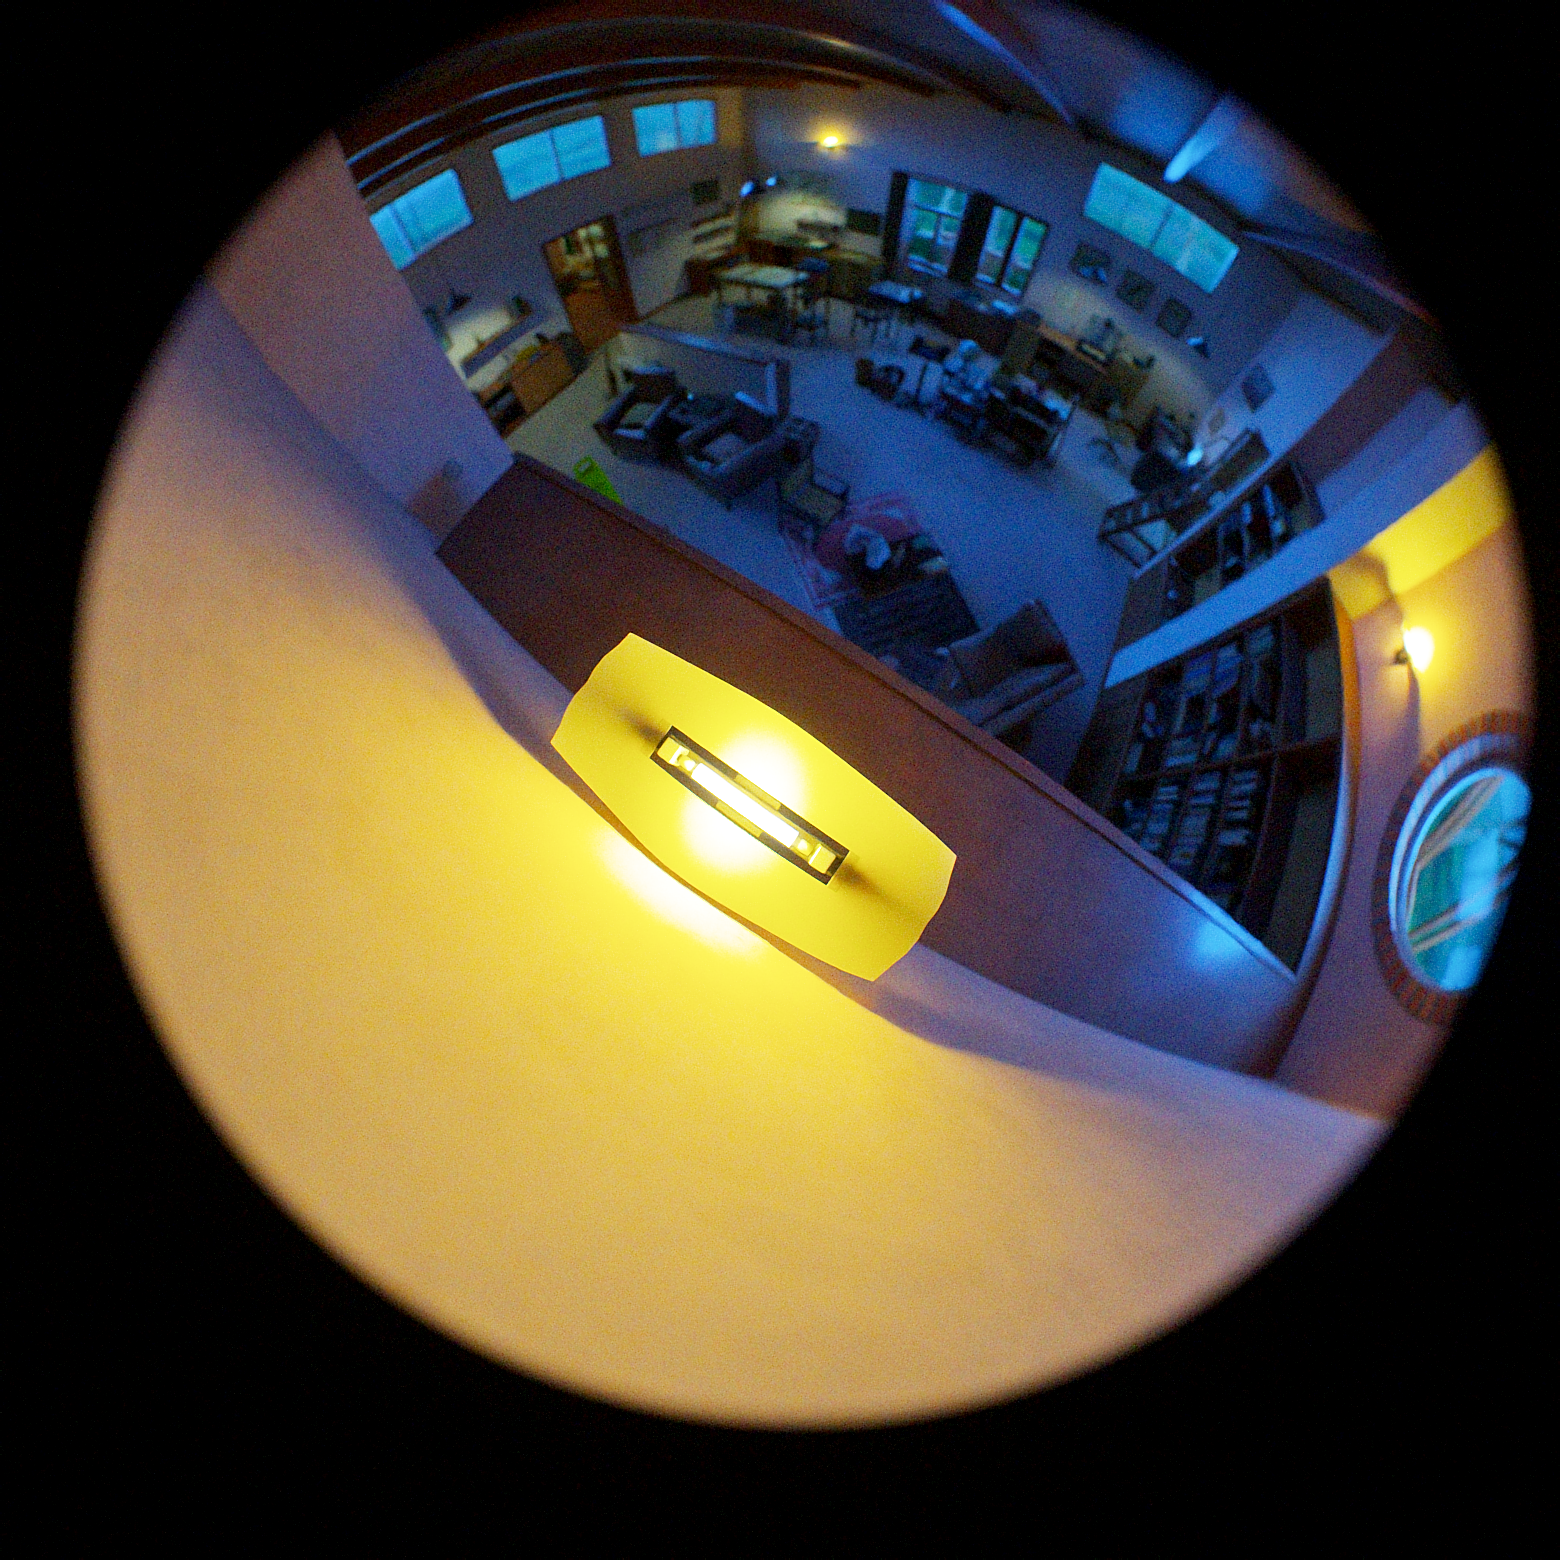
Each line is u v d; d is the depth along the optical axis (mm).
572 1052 76
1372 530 629
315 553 167
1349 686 866
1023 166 2032
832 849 310
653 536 873
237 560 66
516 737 294
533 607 836
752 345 4897
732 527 3932
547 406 4581
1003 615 3750
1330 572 1012
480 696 302
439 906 86
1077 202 2142
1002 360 4963
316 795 68
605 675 317
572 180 2134
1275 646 1512
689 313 5269
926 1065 184
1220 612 2086
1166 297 2570
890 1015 247
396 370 799
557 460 4236
